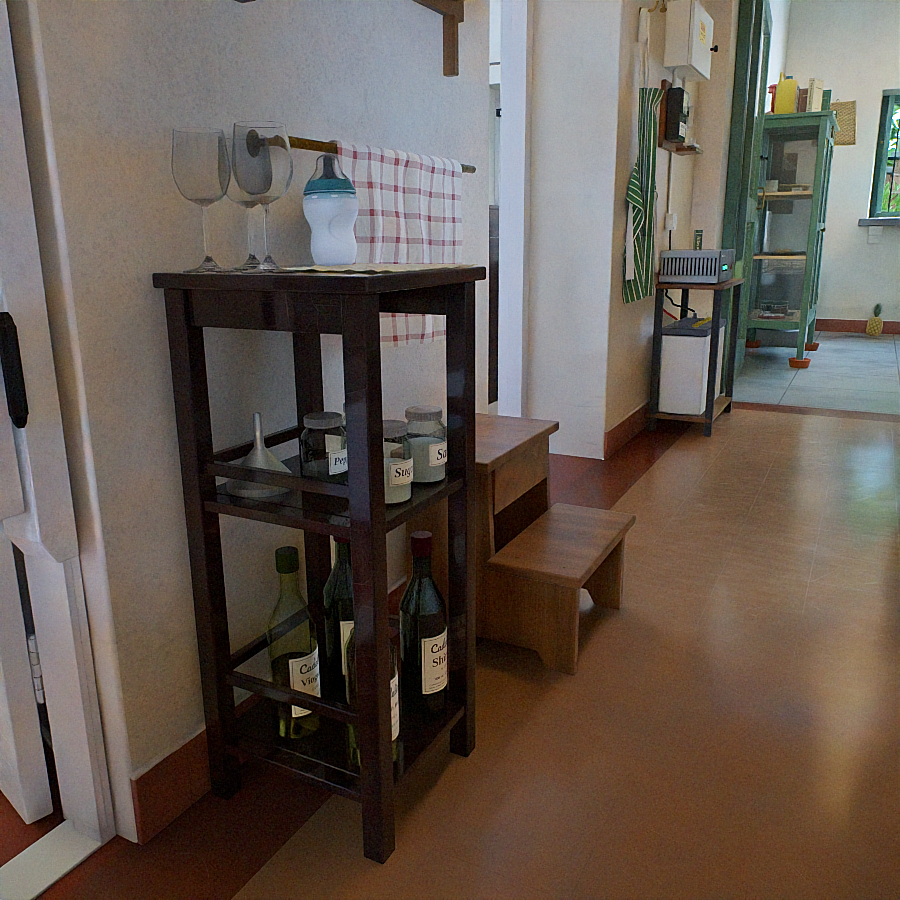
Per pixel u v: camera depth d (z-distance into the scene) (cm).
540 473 180.6
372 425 95.5
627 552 218.1
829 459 305.5
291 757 117.7
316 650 119.7
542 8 281.1
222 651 118.3
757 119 475.5
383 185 139.6
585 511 184.7
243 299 100.5
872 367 511.9
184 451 110.2
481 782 126.9
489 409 399.2
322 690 134.9
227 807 121.9
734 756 132.6
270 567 134.9
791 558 213.0
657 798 122.9
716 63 381.7
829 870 108.7
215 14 110.9
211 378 117.8
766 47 465.1
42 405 94.1
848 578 200.3
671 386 347.7
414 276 98.0
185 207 109.9
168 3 103.6
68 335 96.9
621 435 324.1
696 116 388.7
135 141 101.4
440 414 115.8
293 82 126.8
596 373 302.0
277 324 98.9
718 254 323.8
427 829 117.0
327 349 142.5
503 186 297.3
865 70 644.9
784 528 234.7
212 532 113.7
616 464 301.6
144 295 105.3
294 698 112.5
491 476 157.9
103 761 112.8
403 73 154.6
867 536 227.9
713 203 396.3
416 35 157.3
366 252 136.6
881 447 321.8
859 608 184.3
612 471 292.8
